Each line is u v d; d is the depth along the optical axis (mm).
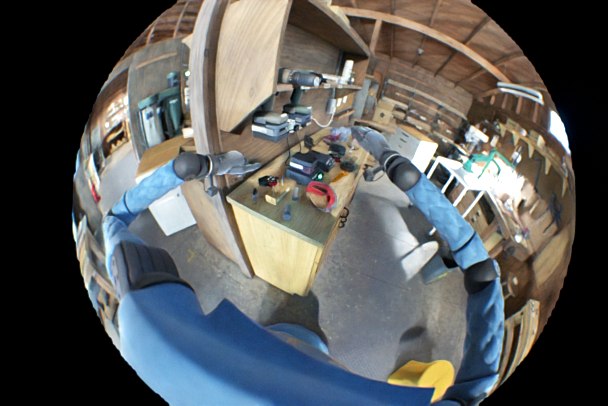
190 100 373
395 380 694
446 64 2100
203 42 225
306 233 614
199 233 1427
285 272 964
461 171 1589
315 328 1070
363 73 1088
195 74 304
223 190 641
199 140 473
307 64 726
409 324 1145
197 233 1420
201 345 69
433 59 2344
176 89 1390
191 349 57
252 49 272
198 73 300
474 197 1857
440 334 1047
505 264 1226
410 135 2716
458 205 2267
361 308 1238
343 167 957
